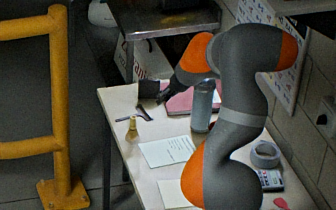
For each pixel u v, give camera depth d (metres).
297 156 2.794
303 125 2.701
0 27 3.109
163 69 3.663
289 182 2.777
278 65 2.102
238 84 2.103
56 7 3.149
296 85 2.680
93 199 3.813
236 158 2.890
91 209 3.759
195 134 3.010
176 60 4.098
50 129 4.262
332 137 2.443
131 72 3.464
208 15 3.404
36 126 4.287
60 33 3.180
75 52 4.867
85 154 4.085
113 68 4.131
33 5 5.357
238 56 2.080
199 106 2.927
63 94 3.384
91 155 4.077
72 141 4.173
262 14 2.878
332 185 2.550
